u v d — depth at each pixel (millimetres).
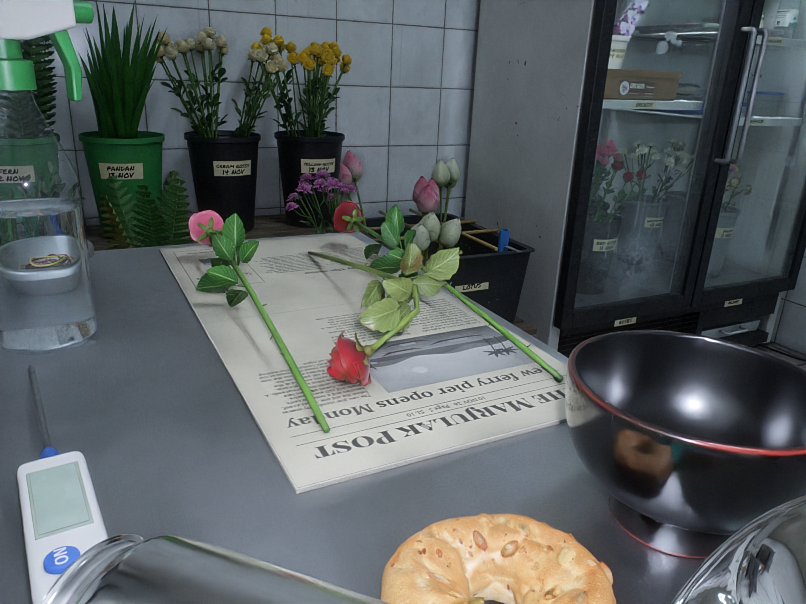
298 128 1981
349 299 592
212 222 668
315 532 301
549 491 338
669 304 2263
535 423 397
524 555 256
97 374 439
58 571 246
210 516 308
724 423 339
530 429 393
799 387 311
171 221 1551
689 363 350
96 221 1942
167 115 1935
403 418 396
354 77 2154
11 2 407
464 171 2467
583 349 327
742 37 2002
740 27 1985
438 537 263
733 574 128
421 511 319
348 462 349
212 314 543
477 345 506
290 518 309
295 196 1769
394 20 2152
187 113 1825
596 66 1790
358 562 284
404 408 407
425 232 1780
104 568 183
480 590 258
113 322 526
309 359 469
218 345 485
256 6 1947
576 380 290
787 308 2755
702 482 250
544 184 2044
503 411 409
